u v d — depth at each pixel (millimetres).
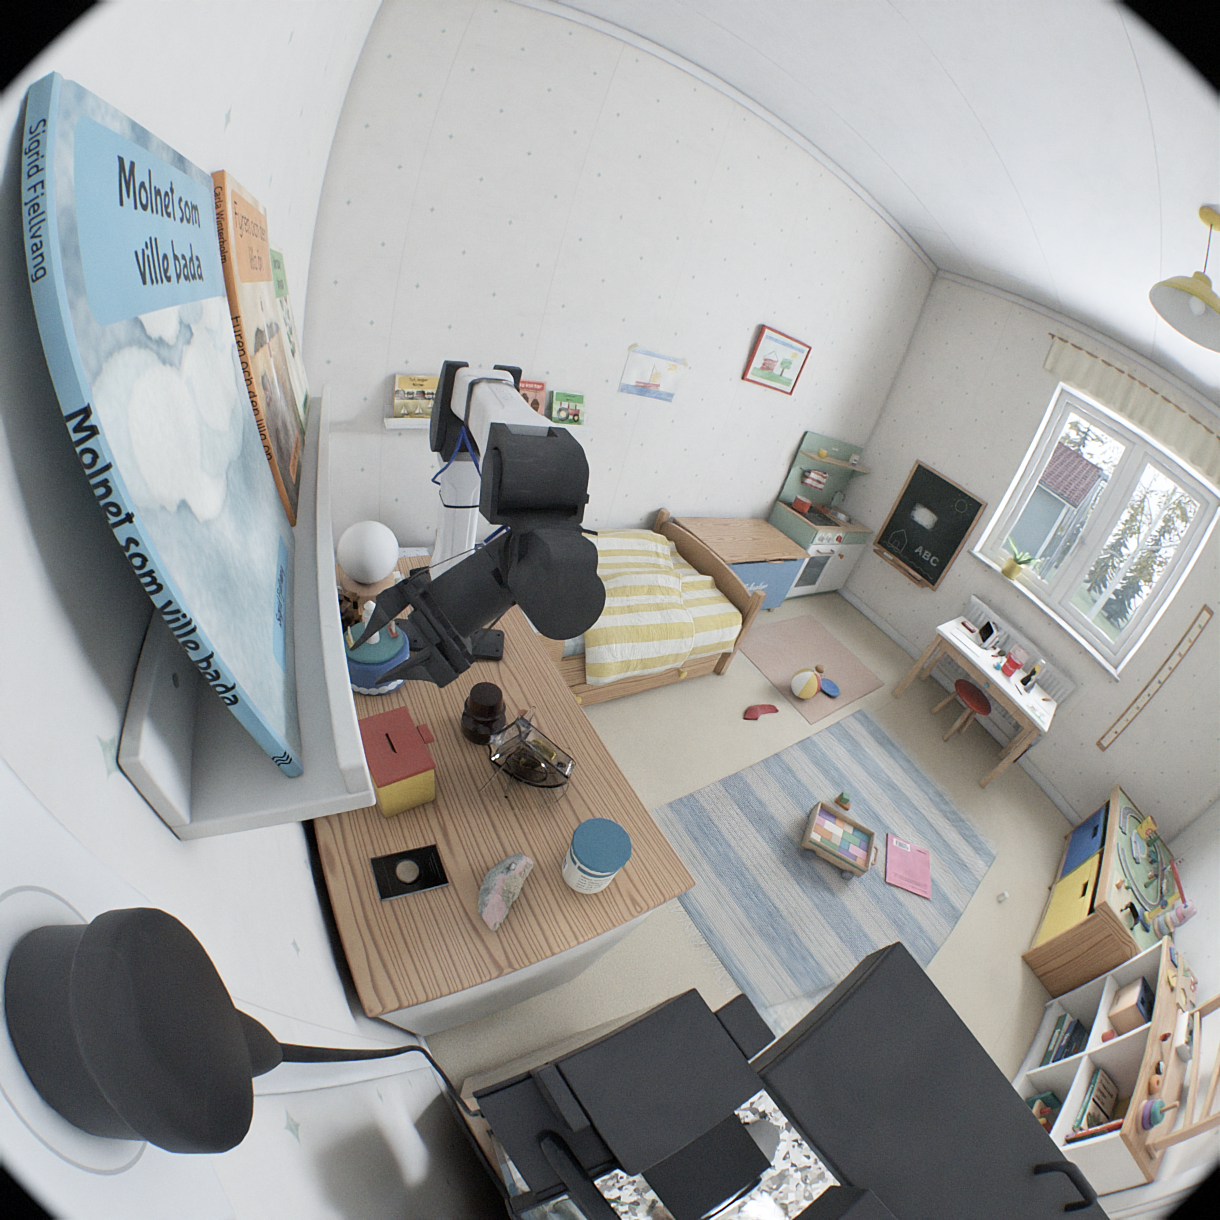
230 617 147
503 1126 140
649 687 1920
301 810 170
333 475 1449
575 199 1179
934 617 2684
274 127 200
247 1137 66
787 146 1237
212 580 137
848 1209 90
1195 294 304
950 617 2584
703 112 1047
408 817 522
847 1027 200
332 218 887
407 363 1336
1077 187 534
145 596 153
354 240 971
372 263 1051
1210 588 1099
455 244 1133
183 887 128
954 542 2478
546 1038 870
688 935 1179
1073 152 403
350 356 1219
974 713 2192
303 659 230
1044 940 1117
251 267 226
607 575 1808
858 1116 150
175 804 130
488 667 763
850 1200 96
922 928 1275
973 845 1629
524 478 332
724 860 1404
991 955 1182
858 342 2213
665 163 1177
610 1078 151
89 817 79
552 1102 142
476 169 976
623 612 1651
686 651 1762
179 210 92
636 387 1829
